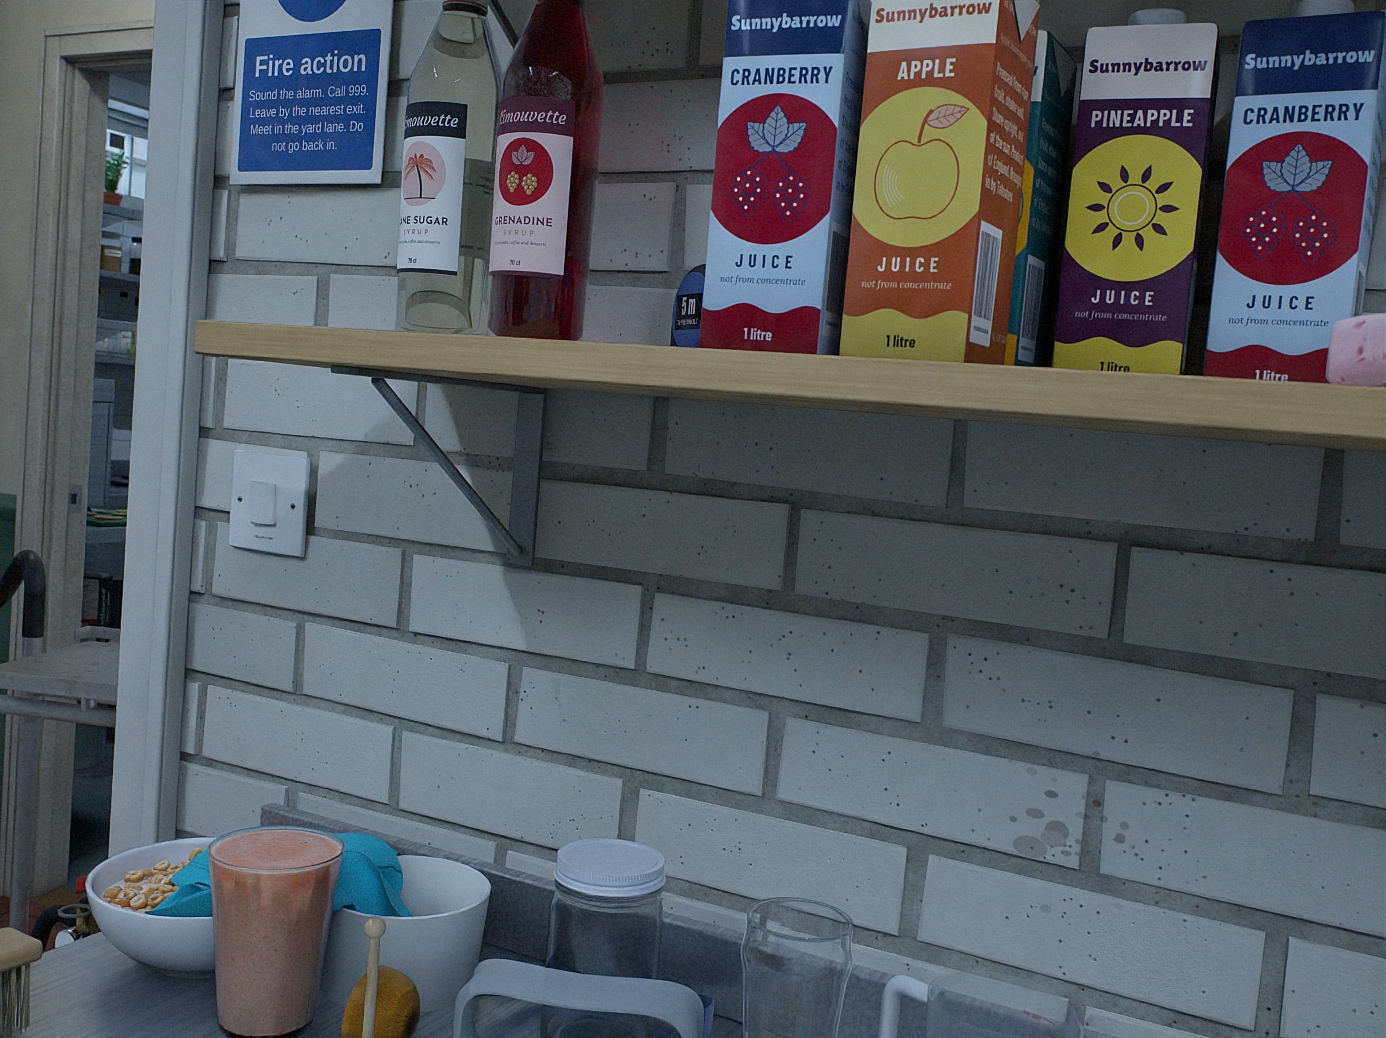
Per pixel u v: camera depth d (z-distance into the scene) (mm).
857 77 692
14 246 3157
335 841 857
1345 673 754
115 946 891
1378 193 744
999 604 844
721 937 916
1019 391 586
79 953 933
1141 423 566
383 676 1077
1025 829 840
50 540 3149
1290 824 770
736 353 649
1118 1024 818
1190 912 800
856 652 889
